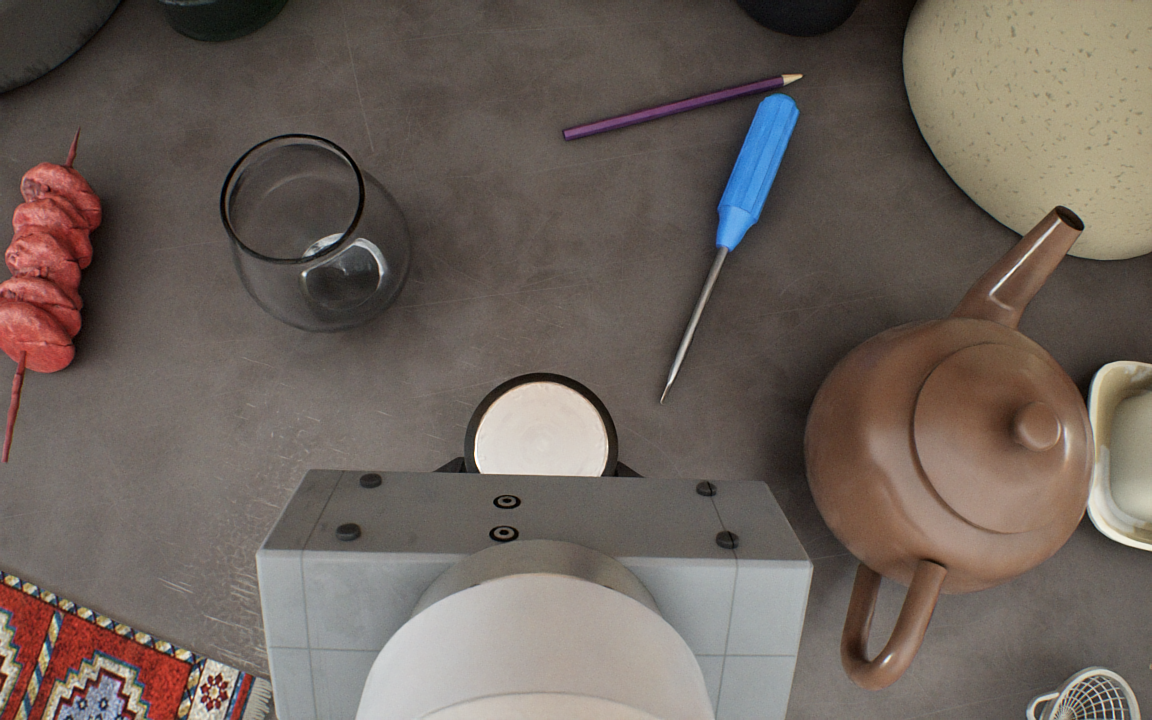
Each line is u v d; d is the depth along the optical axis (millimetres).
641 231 477
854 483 358
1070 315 485
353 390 440
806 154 499
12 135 464
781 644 206
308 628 197
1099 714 424
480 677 139
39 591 1227
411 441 436
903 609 340
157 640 1227
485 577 179
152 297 445
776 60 515
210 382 435
